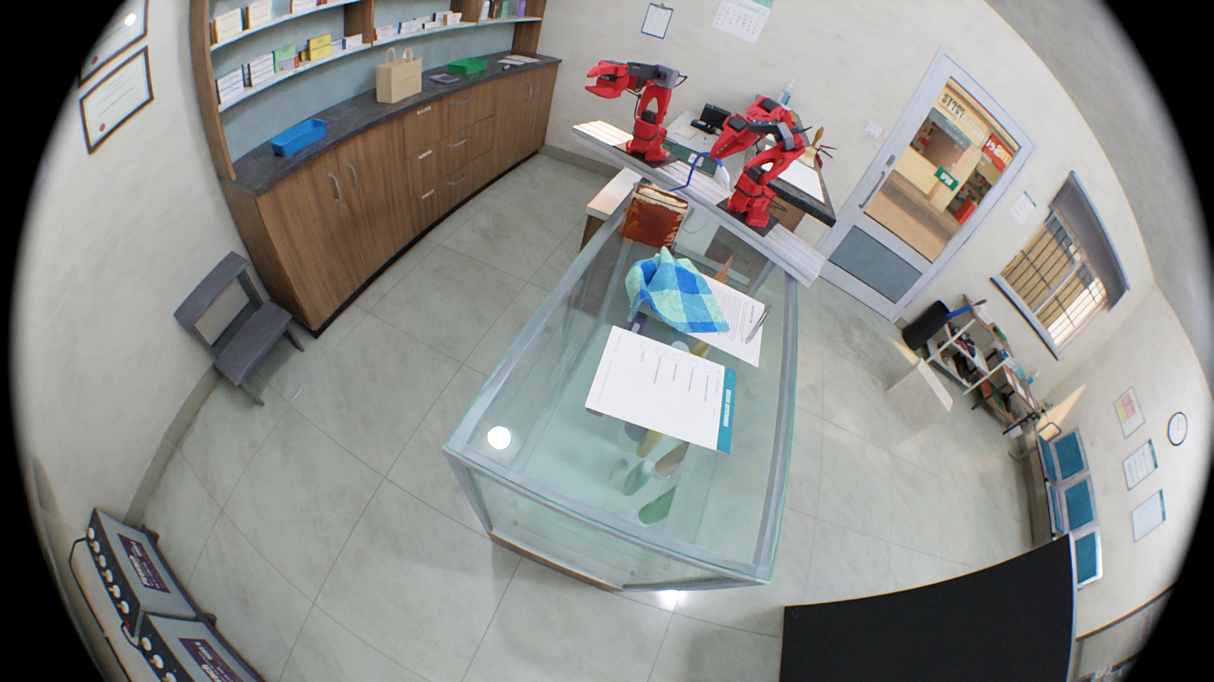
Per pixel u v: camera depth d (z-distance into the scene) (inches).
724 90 79.10
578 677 37.79
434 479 49.40
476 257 76.87
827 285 107.32
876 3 44.41
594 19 73.38
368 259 59.80
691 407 20.50
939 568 56.92
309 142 36.08
